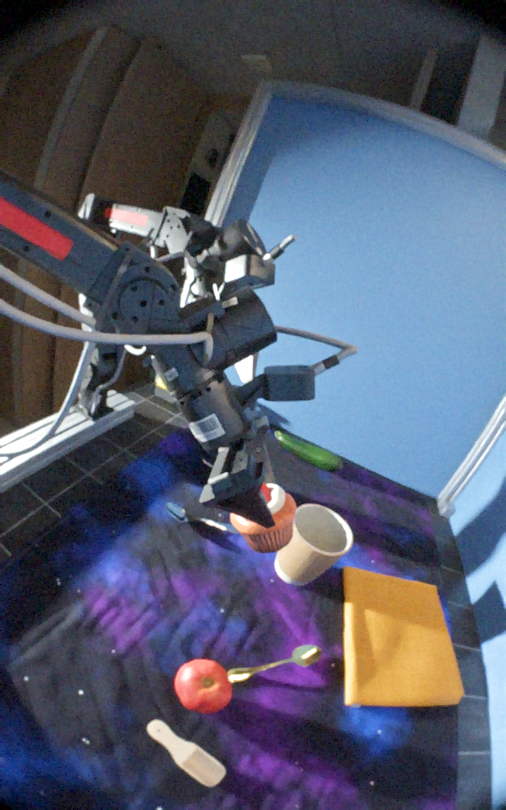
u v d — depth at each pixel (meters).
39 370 1.502
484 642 0.387
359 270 0.703
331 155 0.603
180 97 1.110
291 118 0.584
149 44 0.679
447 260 0.617
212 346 0.244
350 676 0.312
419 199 0.581
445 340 0.691
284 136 0.613
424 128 0.482
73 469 0.502
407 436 0.813
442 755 0.204
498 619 0.391
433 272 0.641
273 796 0.161
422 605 0.452
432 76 0.529
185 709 0.239
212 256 0.358
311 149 0.611
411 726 0.252
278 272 0.770
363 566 0.529
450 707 0.277
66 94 0.734
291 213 0.699
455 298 0.645
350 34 0.524
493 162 0.455
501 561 0.476
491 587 0.463
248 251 0.345
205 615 0.361
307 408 0.882
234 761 0.195
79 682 0.221
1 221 0.142
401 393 0.779
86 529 0.409
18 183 0.133
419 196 0.578
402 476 0.858
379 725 0.255
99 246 0.182
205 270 0.369
